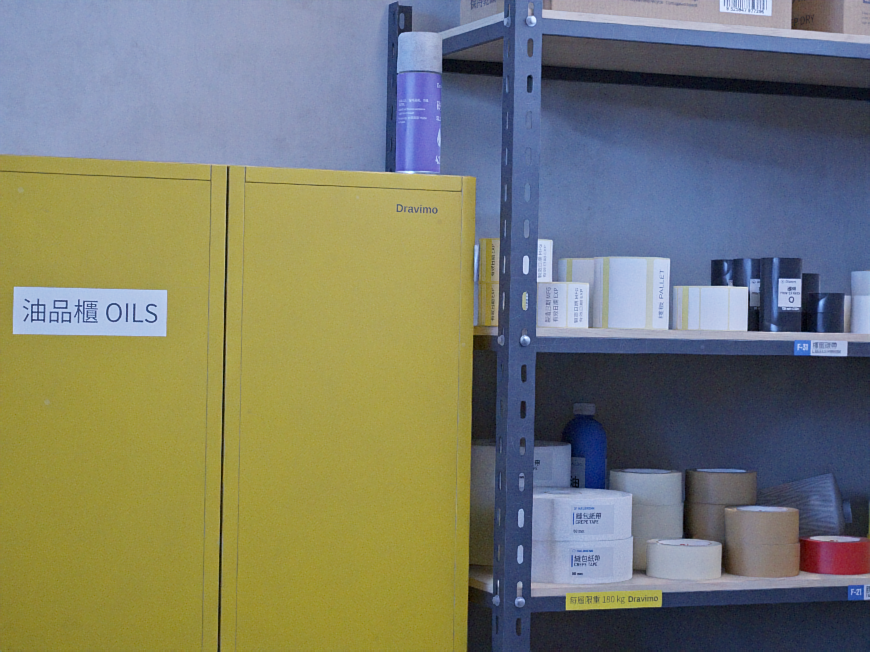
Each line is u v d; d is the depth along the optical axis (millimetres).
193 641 2730
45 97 3114
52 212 2656
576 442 3248
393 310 2831
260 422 2762
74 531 2670
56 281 2659
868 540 3122
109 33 3149
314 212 2788
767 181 3578
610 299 2974
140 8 3167
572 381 3443
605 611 3469
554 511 2917
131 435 2697
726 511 3075
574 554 2916
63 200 2662
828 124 3623
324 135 3278
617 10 2973
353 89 3296
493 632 2873
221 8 3214
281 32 3250
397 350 2834
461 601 2871
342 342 2804
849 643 3648
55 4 3118
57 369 2661
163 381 2712
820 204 3618
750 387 3569
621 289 2965
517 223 2843
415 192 2841
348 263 2806
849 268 3641
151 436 2707
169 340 2715
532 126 2850
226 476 2744
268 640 2769
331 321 2798
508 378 2841
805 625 3614
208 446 2735
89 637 2679
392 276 2830
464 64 3334
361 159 3302
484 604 2913
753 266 3119
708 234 3536
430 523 2854
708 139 3535
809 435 3614
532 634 3420
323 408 2795
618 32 2902
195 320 2728
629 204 3480
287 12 3254
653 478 3099
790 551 3044
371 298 2819
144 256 2702
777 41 2997
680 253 3516
